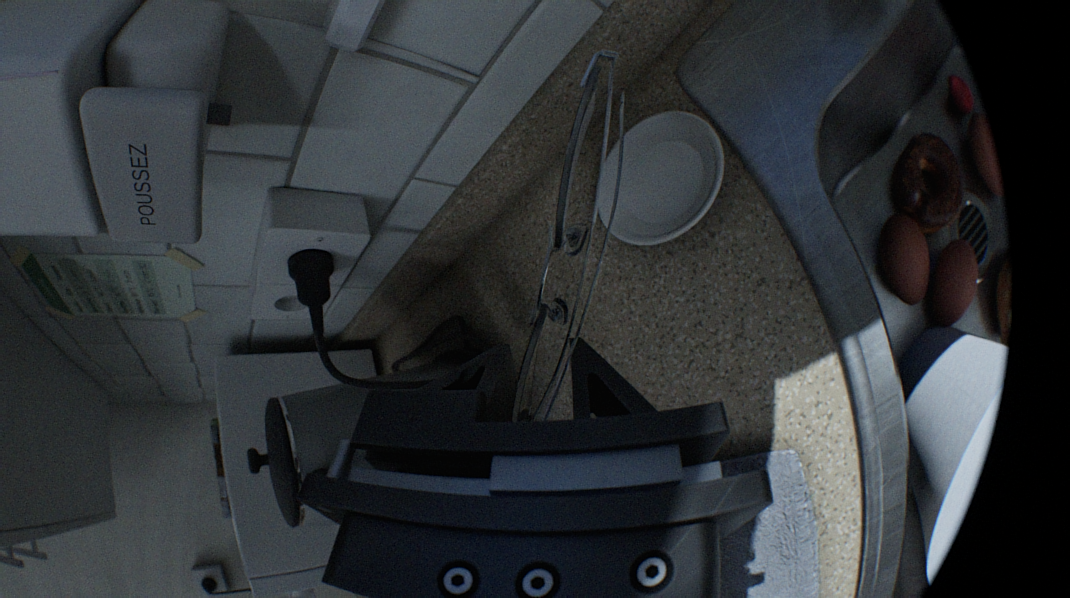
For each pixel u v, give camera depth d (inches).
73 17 2.90
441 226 14.06
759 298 6.06
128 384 24.68
